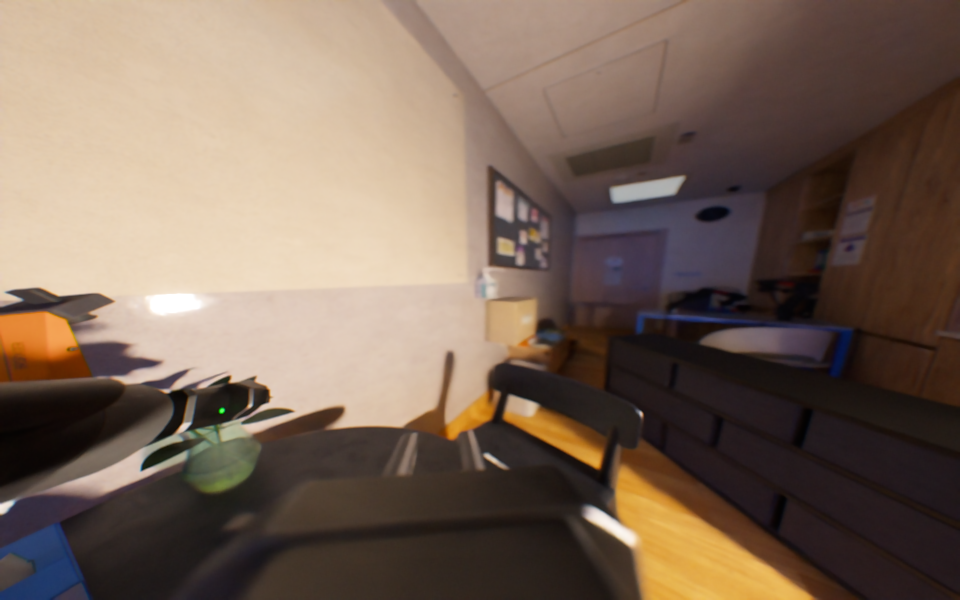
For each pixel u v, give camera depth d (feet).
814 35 2.790
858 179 4.756
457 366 3.664
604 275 10.895
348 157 1.969
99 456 0.440
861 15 2.578
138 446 0.499
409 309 2.722
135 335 1.188
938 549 1.450
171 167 1.221
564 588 0.171
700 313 6.104
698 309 6.892
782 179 6.948
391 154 2.312
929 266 3.508
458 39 2.822
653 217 9.478
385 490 0.261
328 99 1.804
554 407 2.302
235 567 0.194
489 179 3.908
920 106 3.793
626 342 3.619
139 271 1.168
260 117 1.490
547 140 4.918
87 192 1.038
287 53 1.574
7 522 0.970
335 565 0.185
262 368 1.630
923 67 3.225
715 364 2.703
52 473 0.389
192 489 1.163
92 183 1.046
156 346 1.245
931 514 1.454
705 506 2.519
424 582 0.174
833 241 5.186
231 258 1.436
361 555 0.193
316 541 0.205
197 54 1.259
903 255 3.850
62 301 0.529
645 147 5.194
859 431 1.696
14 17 0.889
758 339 4.373
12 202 0.914
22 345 0.473
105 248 1.086
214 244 1.372
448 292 3.308
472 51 2.973
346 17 1.860
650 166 6.088
